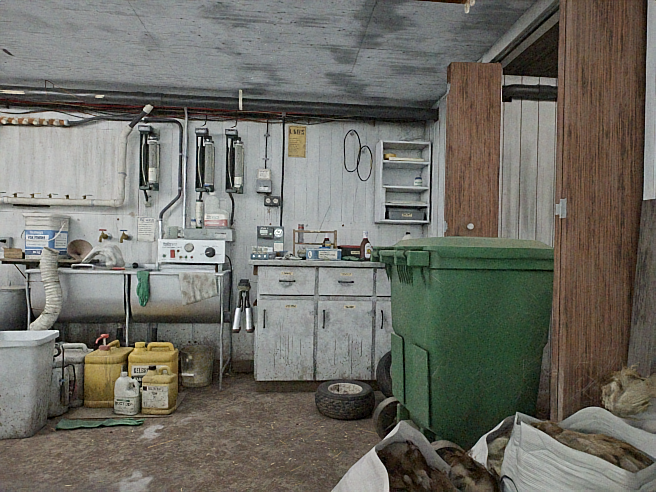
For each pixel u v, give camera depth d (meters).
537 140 2.893
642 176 1.437
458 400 1.855
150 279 3.060
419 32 2.397
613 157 1.435
